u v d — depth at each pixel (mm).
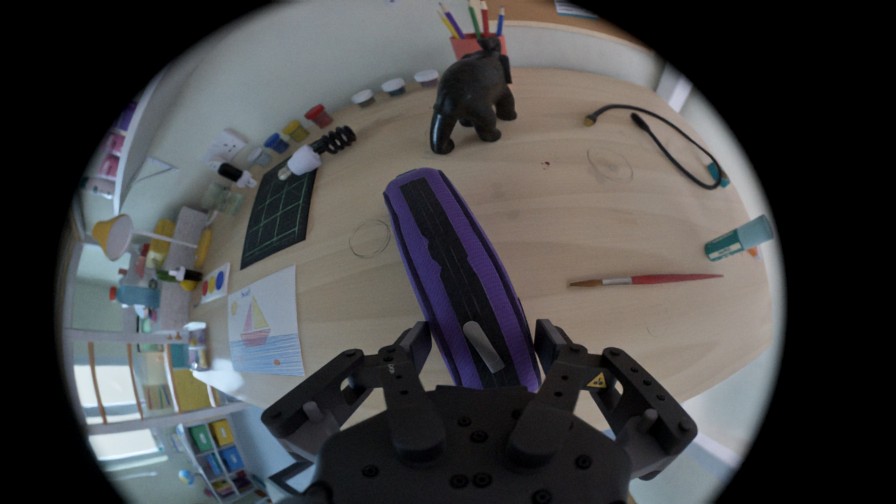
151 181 212
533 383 104
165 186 271
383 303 194
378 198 208
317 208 238
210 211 417
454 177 184
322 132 273
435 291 124
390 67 201
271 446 1213
